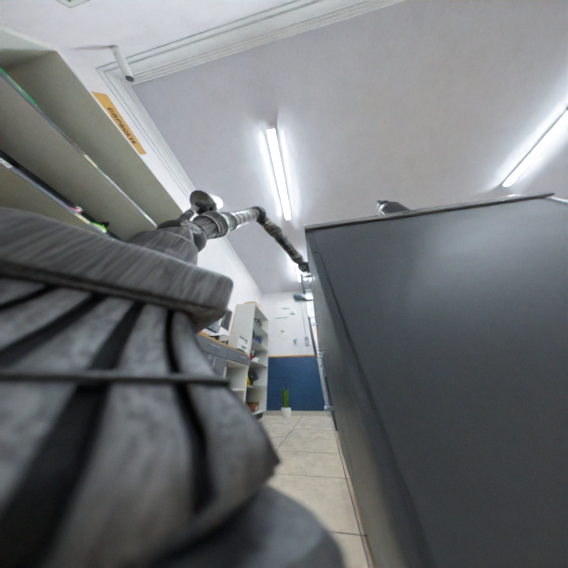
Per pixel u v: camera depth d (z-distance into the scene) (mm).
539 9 1173
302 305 4223
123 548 83
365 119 1646
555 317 226
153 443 117
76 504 88
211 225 624
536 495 134
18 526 83
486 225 394
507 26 1228
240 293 3350
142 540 87
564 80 1445
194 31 1138
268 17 1145
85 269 227
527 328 222
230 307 2807
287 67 1378
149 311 239
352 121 1658
